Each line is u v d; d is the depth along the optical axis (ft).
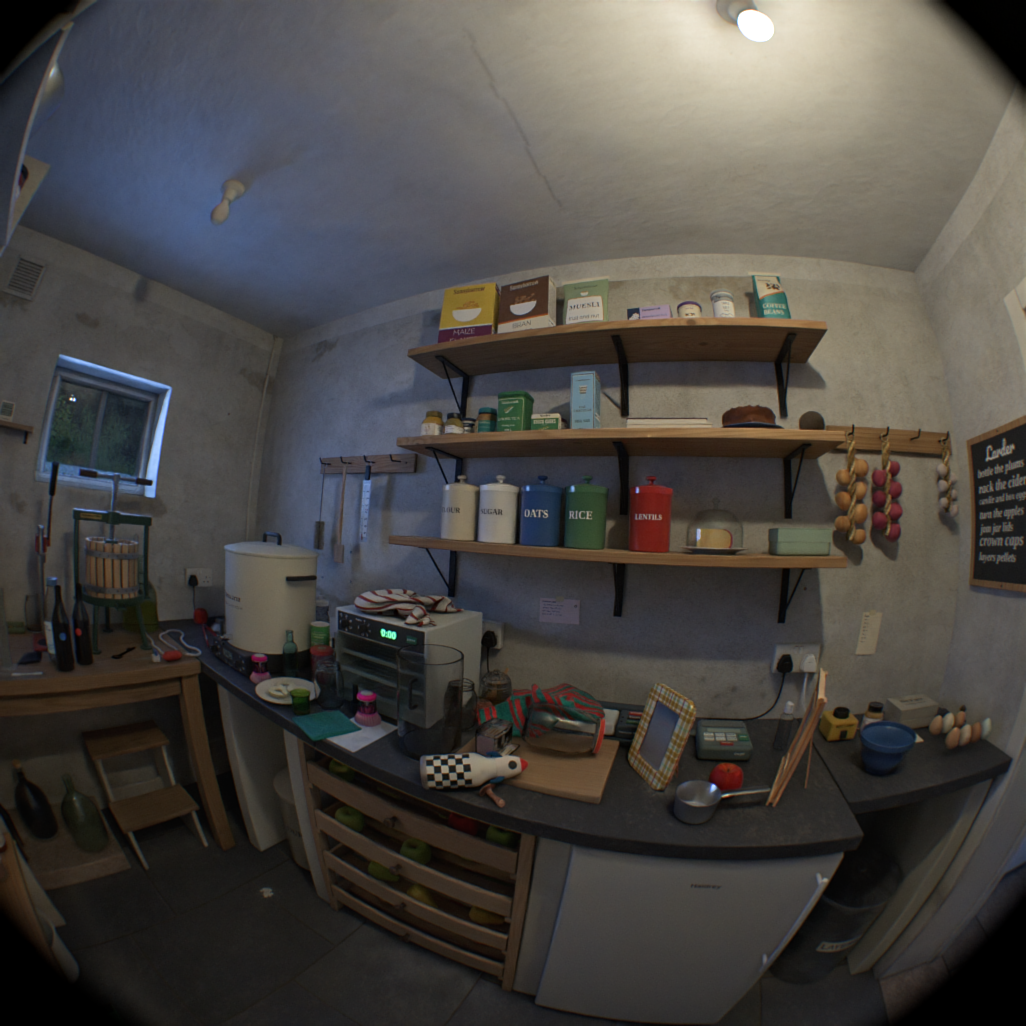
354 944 2.179
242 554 3.632
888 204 1.921
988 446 1.786
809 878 1.156
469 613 3.850
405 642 3.137
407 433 4.946
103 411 3.795
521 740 2.852
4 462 2.042
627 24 1.256
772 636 3.128
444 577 4.519
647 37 1.332
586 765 2.457
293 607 3.875
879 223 2.212
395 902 2.358
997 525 1.655
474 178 3.005
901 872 1.192
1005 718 1.023
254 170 2.492
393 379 5.148
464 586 4.412
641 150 2.456
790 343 2.829
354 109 2.061
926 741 1.630
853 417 2.972
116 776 2.858
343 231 3.694
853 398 2.975
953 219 1.497
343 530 5.204
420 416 4.896
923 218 1.791
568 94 1.979
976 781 0.882
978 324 1.676
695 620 3.453
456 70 1.782
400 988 1.681
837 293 3.051
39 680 1.548
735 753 2.353
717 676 3.284
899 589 2.594
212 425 5.223
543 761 2.525
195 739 3.168
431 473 4.741
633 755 2.535
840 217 2.416
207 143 1.954
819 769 1.921
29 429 2.261
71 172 1.344
